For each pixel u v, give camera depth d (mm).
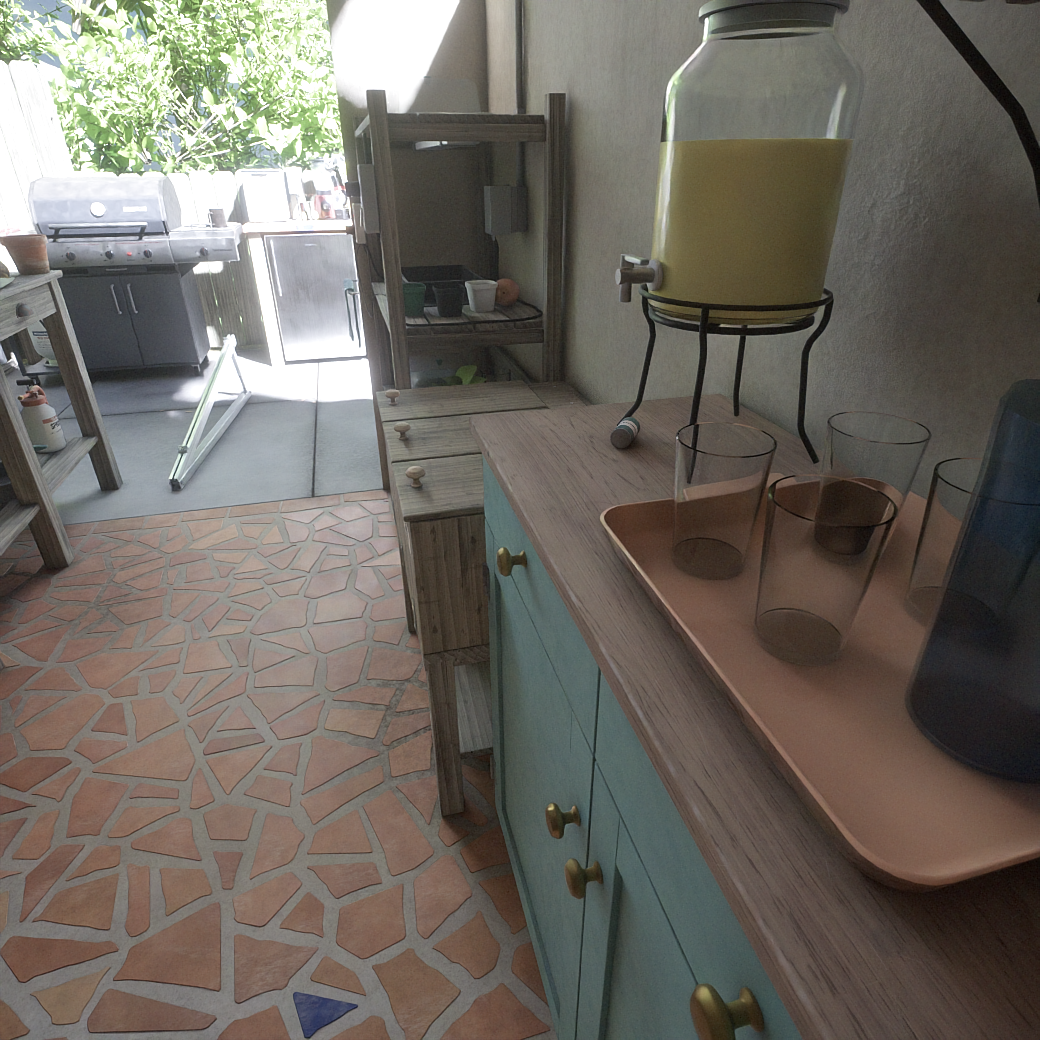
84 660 1844
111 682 1762
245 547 2387
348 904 1227
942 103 611
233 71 5777
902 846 335
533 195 1876
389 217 1515
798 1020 284
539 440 849
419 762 1518
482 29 2149
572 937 771
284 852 1321
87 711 1669
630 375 1377
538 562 701
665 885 458
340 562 2292
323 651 1870
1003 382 588
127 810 1410
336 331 4539
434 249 2420
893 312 696
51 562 2255
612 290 1413
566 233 1648
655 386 1269
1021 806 356
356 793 1444
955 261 619
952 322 630
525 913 1102
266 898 1238
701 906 404
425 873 1279
